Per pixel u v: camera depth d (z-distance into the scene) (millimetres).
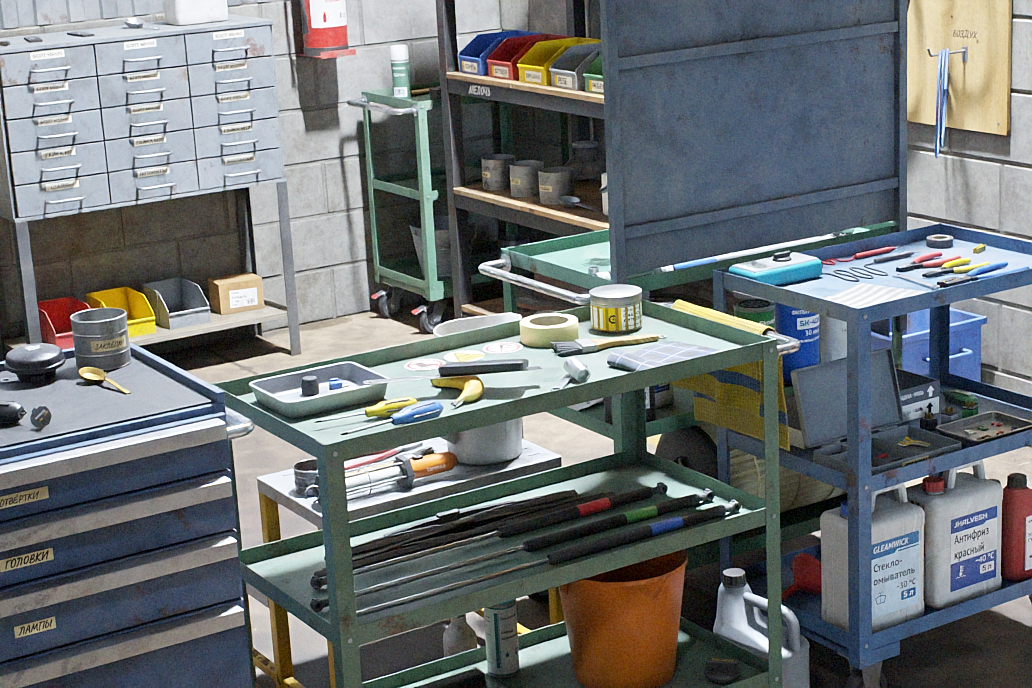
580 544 3467
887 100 4306
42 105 6091
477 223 7527
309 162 7087
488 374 3487
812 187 4237
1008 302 5411
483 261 7317
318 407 3295
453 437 3913
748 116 4102
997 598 3983
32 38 6225
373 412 3248
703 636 3877
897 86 4299
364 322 7196
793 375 3887
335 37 6839
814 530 4441
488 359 3584
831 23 4174
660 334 3692
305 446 3112
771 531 3593
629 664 3646
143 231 6787
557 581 3349
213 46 6404
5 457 2786
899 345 4466
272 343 6970
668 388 4307
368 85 7151
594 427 4170
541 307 6539
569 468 3871
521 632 4191
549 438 5744
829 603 3902
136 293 6647
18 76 6073
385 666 4248
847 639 3821
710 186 4084
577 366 3401
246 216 6977
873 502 3859
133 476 2880
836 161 4260
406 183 7151
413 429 3128
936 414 4162
